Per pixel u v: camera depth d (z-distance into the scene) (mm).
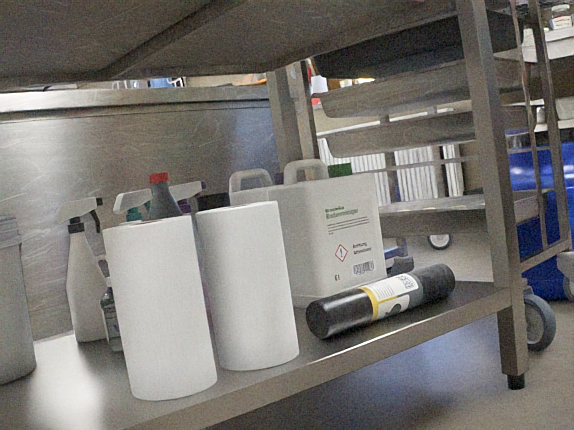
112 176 2603
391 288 1074
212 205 1227
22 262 2319
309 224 1214
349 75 1780
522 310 1182
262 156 3200
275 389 862
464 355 1459
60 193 2438
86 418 789
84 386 937
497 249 1170
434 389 1277
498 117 1144
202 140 2938
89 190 2527
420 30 1517
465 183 3710
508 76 1516
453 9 1590
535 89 3316
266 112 3230
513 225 1165
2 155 2275
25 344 1055
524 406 1106
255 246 889
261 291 895
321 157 4295
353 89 1682
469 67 1145
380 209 1963
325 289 1225
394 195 2027
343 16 1195
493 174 1148
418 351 1553
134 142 2682
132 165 2672
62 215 1241
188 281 832
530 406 1101
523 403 1120
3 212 2273
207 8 1017
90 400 863
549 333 1347
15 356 1026
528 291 1422
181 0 938
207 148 2957
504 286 1171
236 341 904
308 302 1252
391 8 1176
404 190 3903
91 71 1337
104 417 785
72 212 1249
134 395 851
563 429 982
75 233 1252
